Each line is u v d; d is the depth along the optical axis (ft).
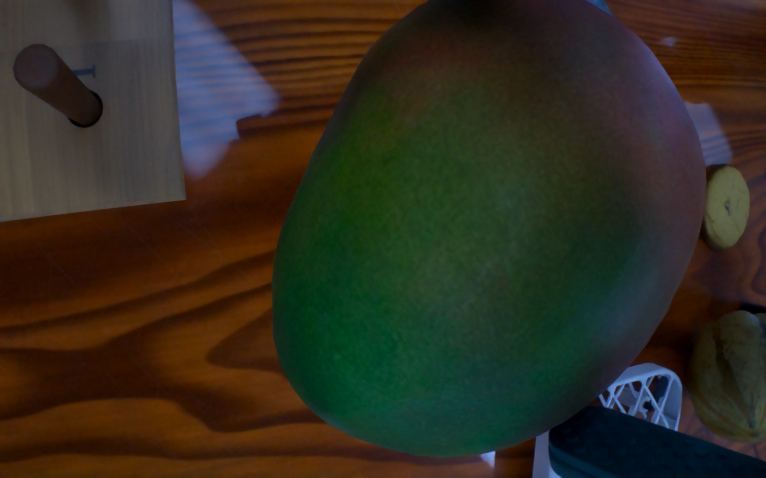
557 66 0.314
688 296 1.198
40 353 0.728
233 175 0.810
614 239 0.304
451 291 0.309
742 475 0.292
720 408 1.008
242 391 0.844
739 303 1.286
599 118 0.307
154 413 0.797
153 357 0.791
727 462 0.308
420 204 0.313
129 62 0.640
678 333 1.198
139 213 0.766
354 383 0.342
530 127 0.304
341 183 0.350
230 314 0.827
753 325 1.030
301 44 0.826
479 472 1.024
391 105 0.338
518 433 0.352
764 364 0.960
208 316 0.816
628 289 0.314
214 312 0.818
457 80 0.323
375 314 0.325
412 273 0.315
